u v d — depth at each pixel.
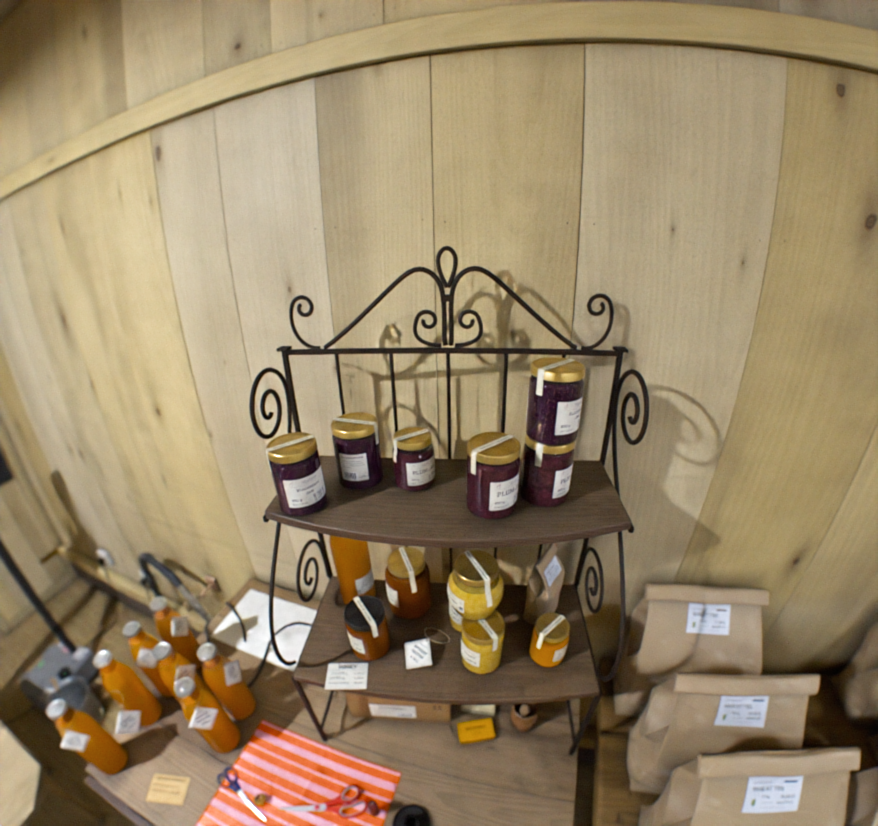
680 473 0.800
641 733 0.768
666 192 0.601
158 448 1.274
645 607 0.935
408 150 0.686
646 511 0.860
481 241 0.725
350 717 0.945
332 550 0.834
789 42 0.424
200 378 1.071
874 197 0.486
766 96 0.484
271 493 1.180
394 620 0.869
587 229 0.665
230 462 1.179
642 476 0.828
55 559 2.038
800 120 0.482
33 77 0.802
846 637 0.841
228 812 0.690
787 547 0.793
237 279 0.901
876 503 0.686
